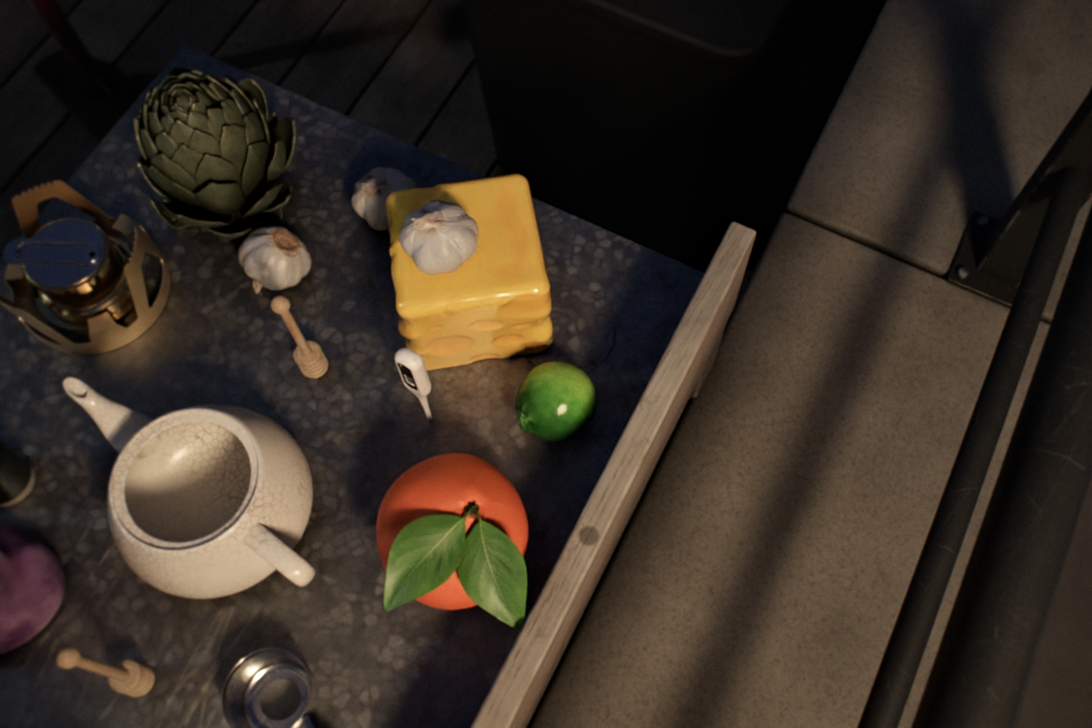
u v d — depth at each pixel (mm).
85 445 764
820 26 2018
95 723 686
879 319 942
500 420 783
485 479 677
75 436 766
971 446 704
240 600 722
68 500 747
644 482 771
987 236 976
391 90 1982
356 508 752
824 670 814
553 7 1333
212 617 717
